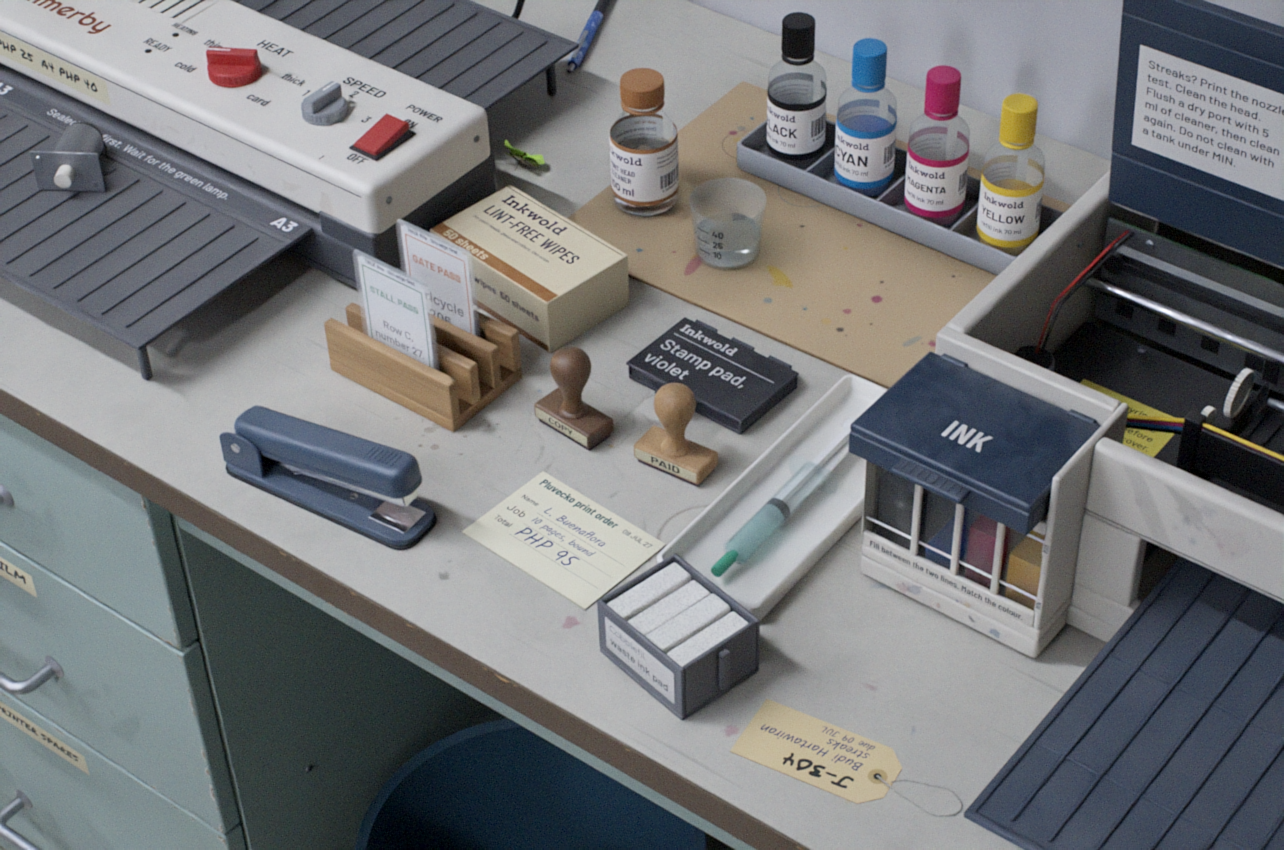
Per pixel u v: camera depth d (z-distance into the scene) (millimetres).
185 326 1584
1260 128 1312
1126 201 1416
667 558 1346
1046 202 1672
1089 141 1722
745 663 1322
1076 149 1726
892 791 1269
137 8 1708
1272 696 1260
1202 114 1332
